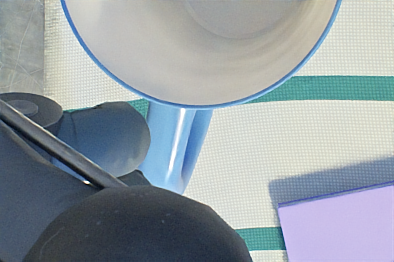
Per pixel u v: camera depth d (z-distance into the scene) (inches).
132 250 2.37
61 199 2.73
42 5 12.85
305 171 12.32
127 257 2.35
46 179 2.83
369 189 11.79
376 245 11.85
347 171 12.20
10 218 2.69
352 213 11.86
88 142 5.24
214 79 9.36
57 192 2.75
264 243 12.58
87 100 12.85
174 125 8.98
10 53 13.04
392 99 11.95
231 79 9.22
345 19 11.94
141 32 9.96
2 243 2.63
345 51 12.00
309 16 9.49
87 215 2.53
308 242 12.04
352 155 12.16
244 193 12.55
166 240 2.42
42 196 2.74
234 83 8.92
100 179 2.90
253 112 12.37
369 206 11.80
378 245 11.85
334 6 7.74
